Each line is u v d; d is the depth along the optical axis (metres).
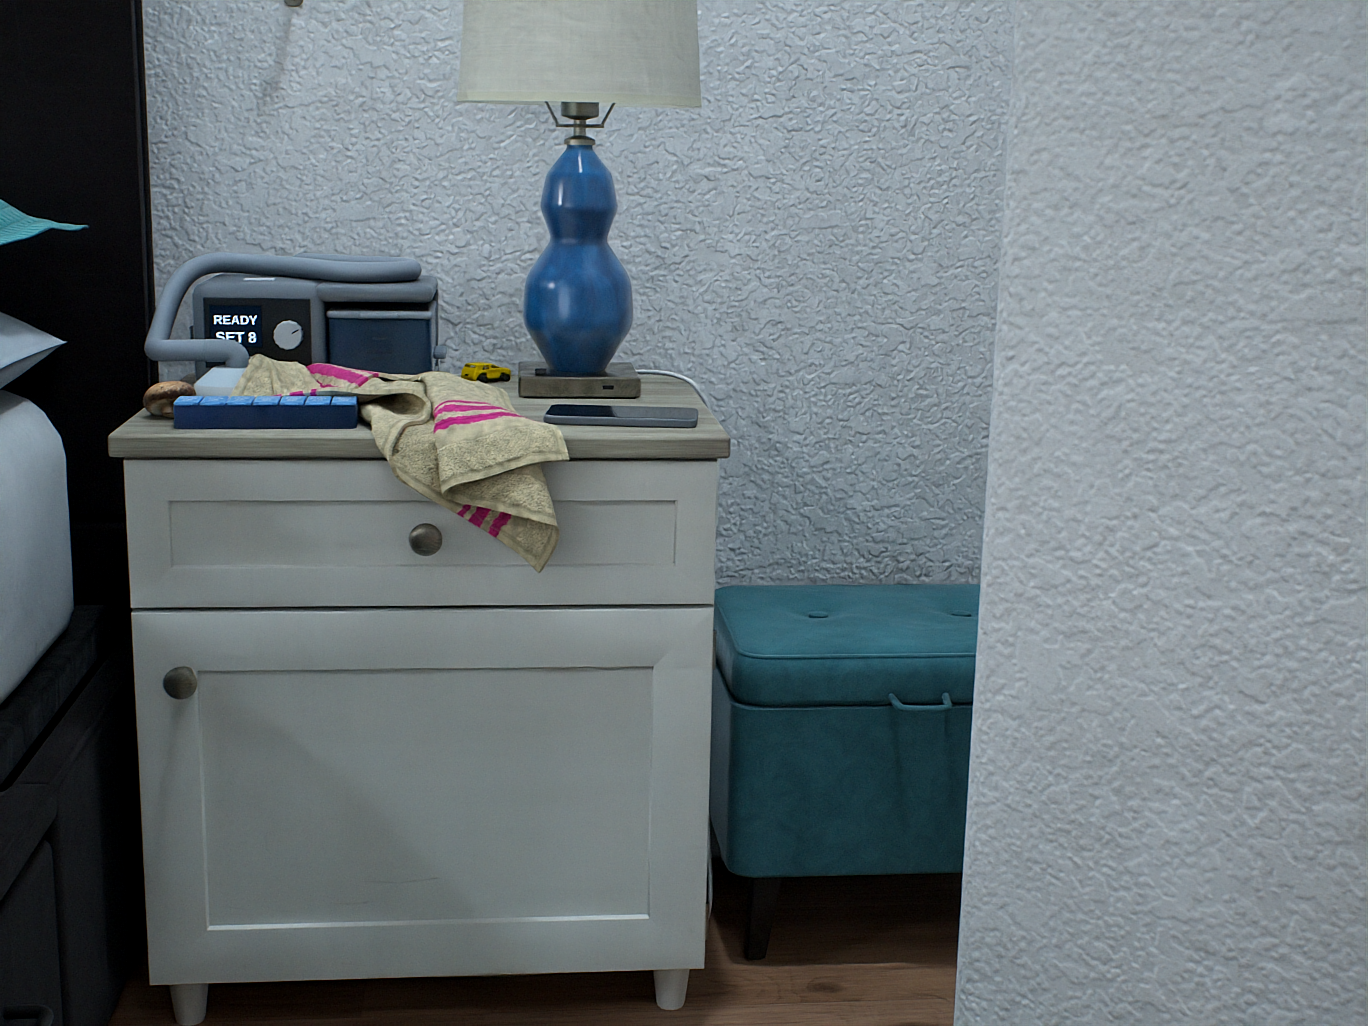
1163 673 1.155
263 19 1.918
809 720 1.824
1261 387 1.080
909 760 1.846
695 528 1.651
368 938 1.708
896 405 2.091
